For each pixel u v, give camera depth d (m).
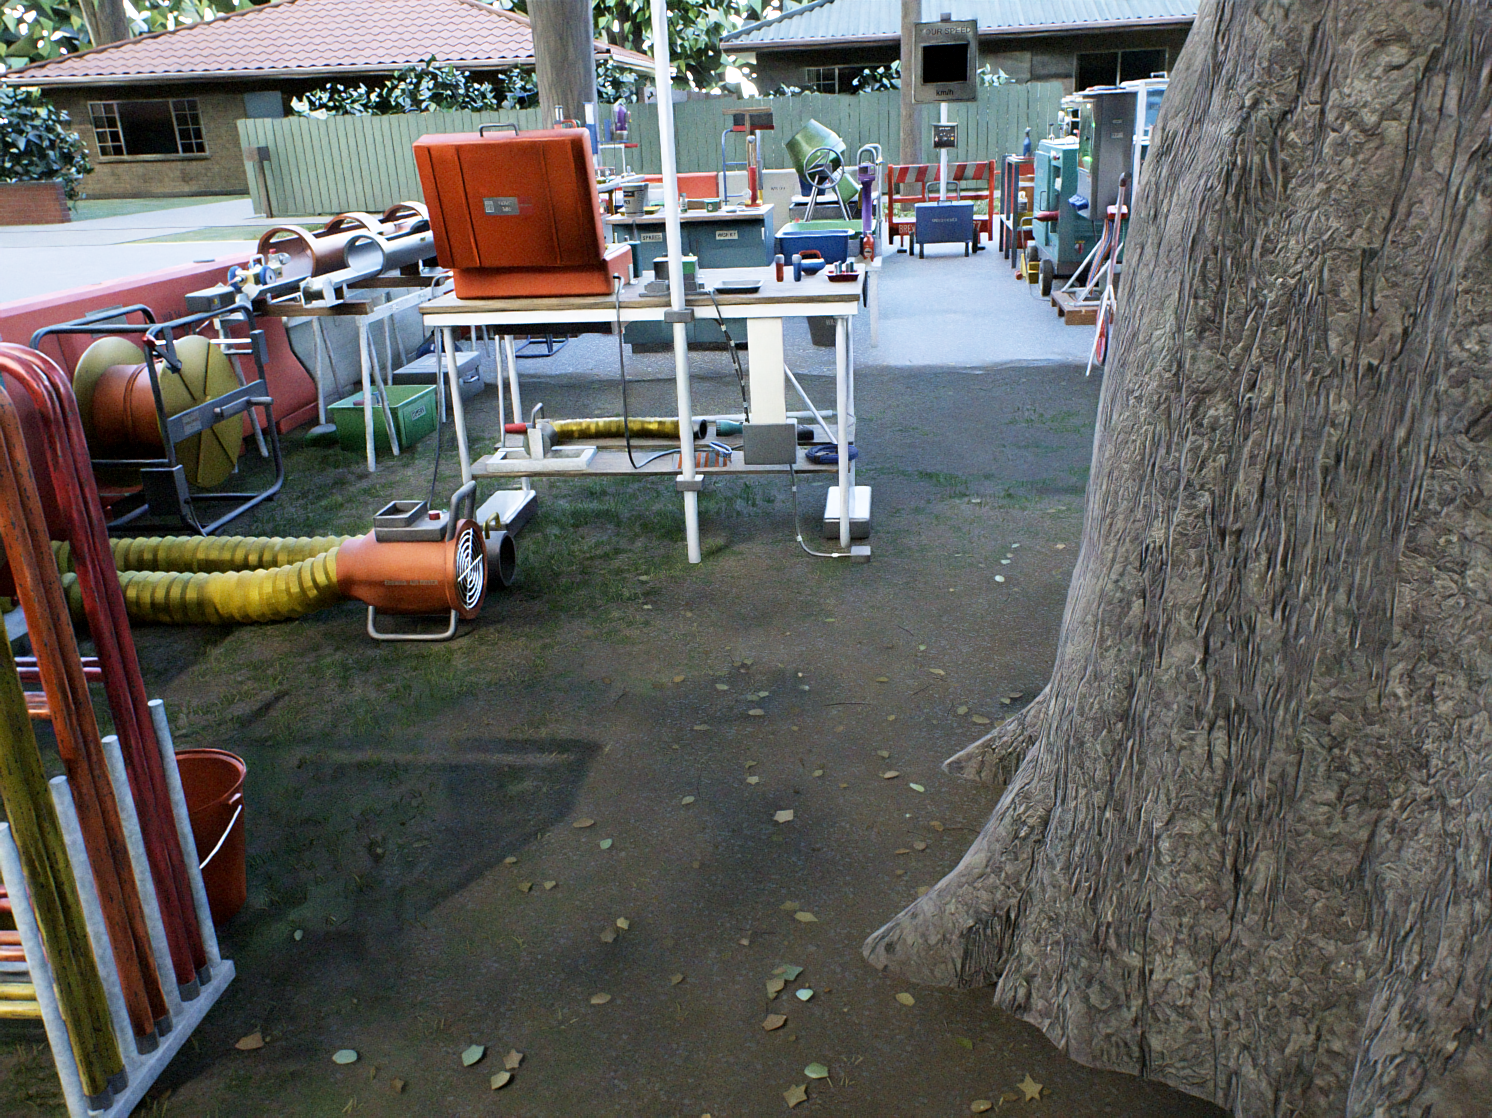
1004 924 1.842
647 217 6.763
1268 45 1.385
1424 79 1.279
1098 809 1.695
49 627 1.598
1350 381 1.369
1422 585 1.367
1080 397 5.630
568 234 3.481
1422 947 1.420
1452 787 1.374
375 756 2.695
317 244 5.175
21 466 1.554
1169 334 1.522
